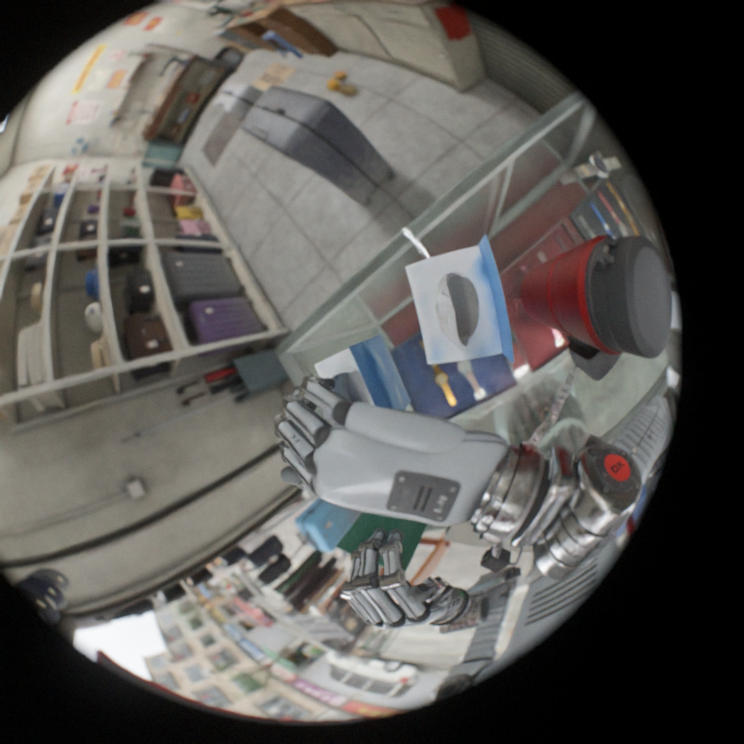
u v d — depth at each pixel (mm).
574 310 79
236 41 899
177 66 1066
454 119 692
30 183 606
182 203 2130
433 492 101
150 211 2013
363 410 133
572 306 81
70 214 1240
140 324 1135
